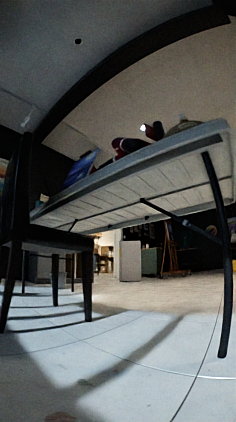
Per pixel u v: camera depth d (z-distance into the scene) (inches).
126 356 14.78
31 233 23.81
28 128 95.49
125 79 64.86
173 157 19.89
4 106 70.81
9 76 51.26
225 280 13.24
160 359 13.23
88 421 4.39
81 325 25.95
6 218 26.38
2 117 79.13
